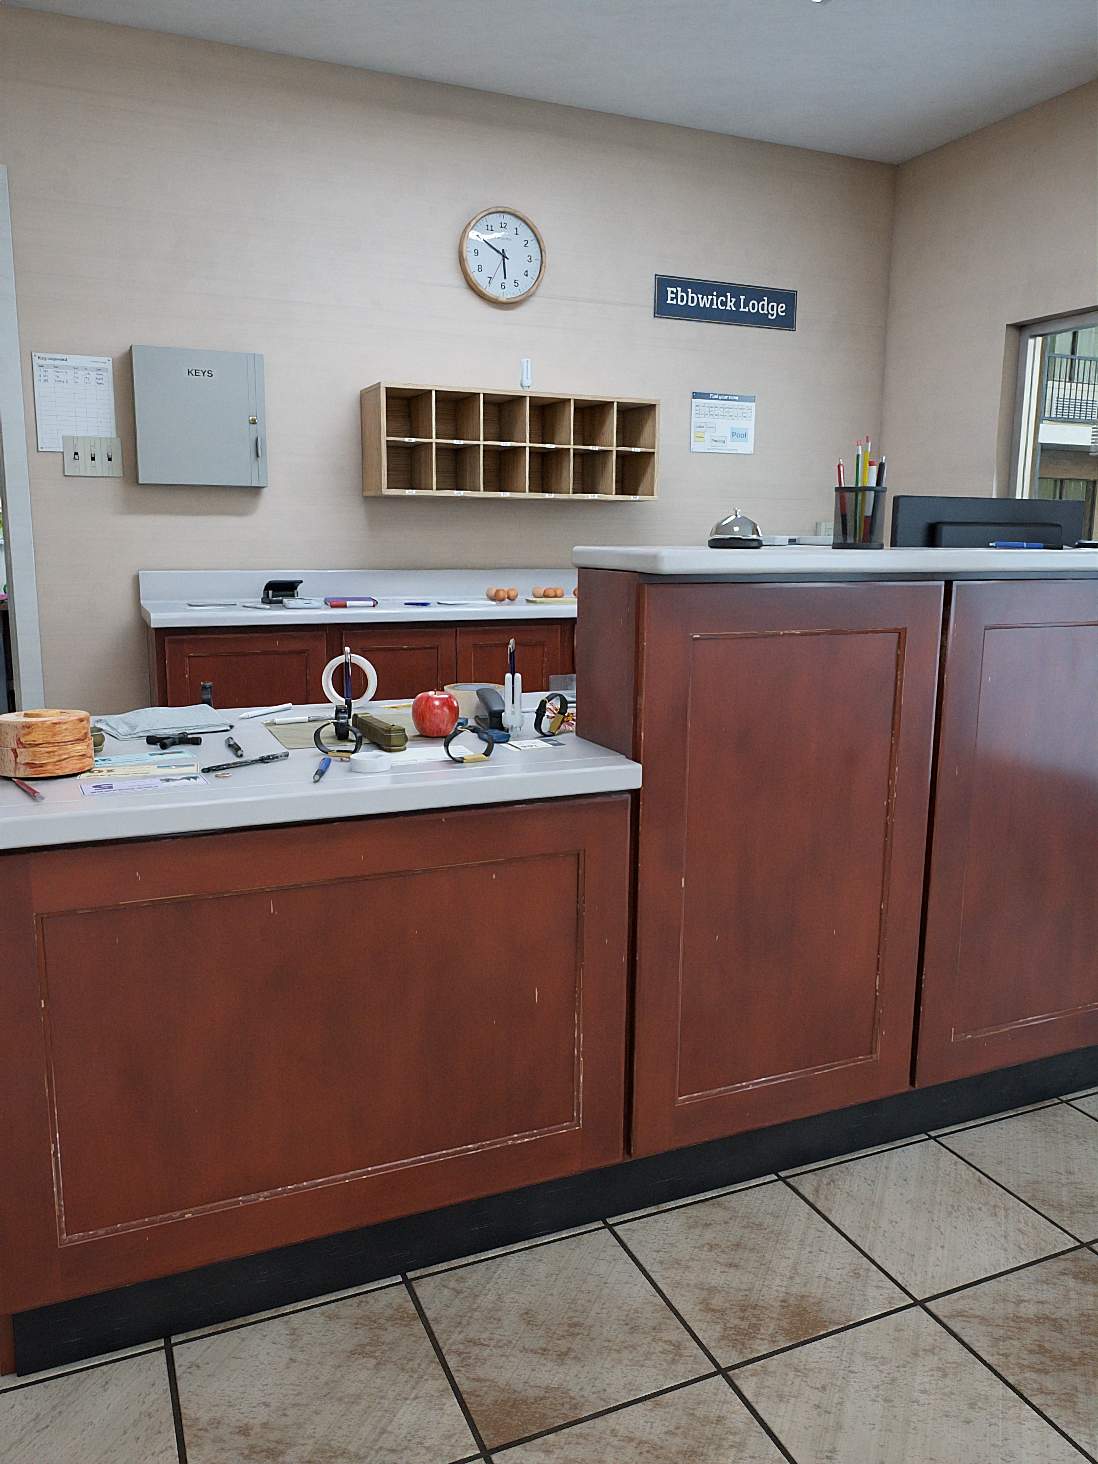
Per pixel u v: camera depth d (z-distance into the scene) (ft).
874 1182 6.151
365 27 10.295
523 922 5.227
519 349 12.362
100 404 10.728
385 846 4.857
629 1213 5.848
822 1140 6.329
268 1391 4.618
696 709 5.426
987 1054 6.632
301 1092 4.911
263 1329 4.974
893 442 14.334
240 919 4.672
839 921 6.021
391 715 6.517
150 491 11.050
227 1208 4.836
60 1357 4.736
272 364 11.323
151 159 10.574
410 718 6.420
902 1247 5.593
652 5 9.806
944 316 13.386
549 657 11.585
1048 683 6.369
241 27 10.321
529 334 12.381
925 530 7.164
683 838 5.489
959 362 13.210
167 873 4.494
